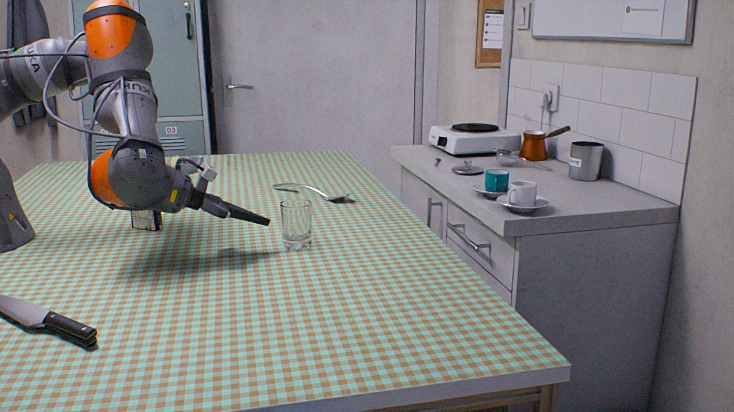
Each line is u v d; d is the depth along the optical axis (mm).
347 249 1476
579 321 1401
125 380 917
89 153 1250
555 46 1863
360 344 1028
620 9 1524
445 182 1605
